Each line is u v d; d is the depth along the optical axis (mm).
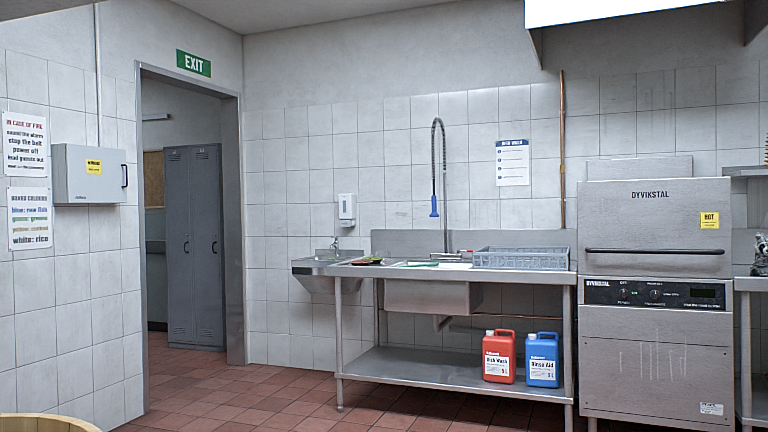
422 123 3655
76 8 2823
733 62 2992
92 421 2885
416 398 3378
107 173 2859
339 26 3864
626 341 2580
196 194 4601
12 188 2496
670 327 2510
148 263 5418
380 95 3762
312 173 3975
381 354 3535
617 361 2597
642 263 2548
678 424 2509
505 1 3433
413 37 3663
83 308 2838
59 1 283
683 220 2481
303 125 3993
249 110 4163
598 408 2634
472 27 3514
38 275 2611
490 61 3477
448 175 3598
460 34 3544
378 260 3325
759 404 2581
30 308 2573
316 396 3449
